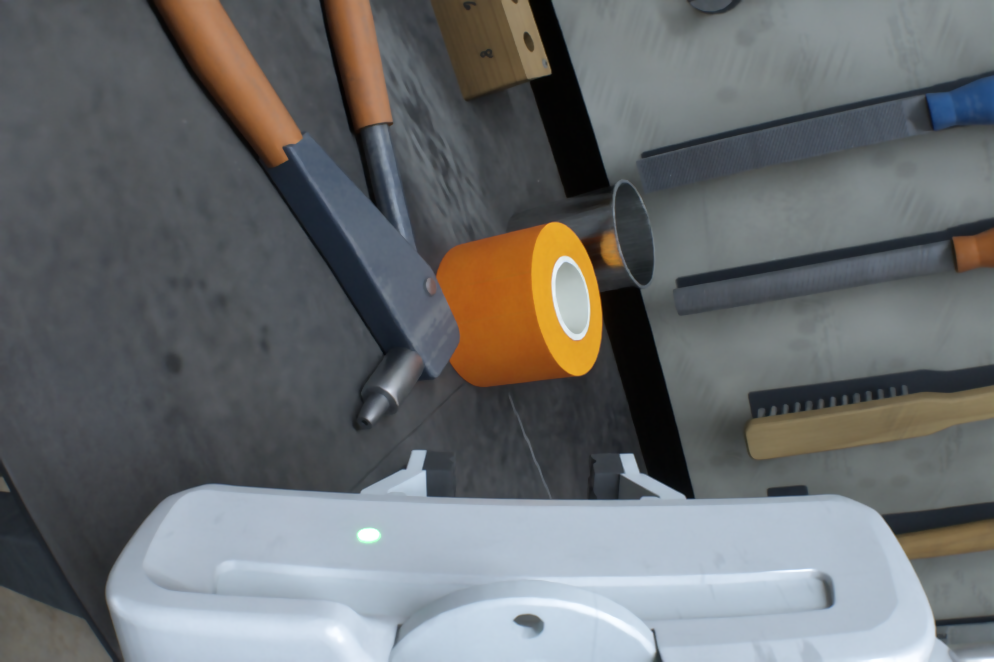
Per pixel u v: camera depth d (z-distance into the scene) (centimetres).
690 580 16.1
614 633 13.4
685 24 49.0
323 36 37.7
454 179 47.0
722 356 57.6
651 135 53.4
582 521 18.4
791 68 47.0
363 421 35.1
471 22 46.9
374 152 38.1
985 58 40.5
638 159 54.6
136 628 13.0
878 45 43.6
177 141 28.8
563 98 64.3
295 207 33.7
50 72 23.7
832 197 49.1
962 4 39.9
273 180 33.0
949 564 54.8
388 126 38.7
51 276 23.2
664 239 56.1
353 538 17.5
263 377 31.4
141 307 26.5
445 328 39.9
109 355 25.0
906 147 45.4
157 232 27.5
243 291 31.1
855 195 48.3
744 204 52.3
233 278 30.7
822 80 46.3
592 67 53.3
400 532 17.8
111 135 26.0
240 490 19.5
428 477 23.1
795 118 48.2
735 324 56.1
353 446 35.6
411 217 42.5
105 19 25.9
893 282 49.2
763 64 47.7
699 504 19.1
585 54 53.1
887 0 42.1
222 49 28.5
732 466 61.0
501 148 53.0
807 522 18.0
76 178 24.5
